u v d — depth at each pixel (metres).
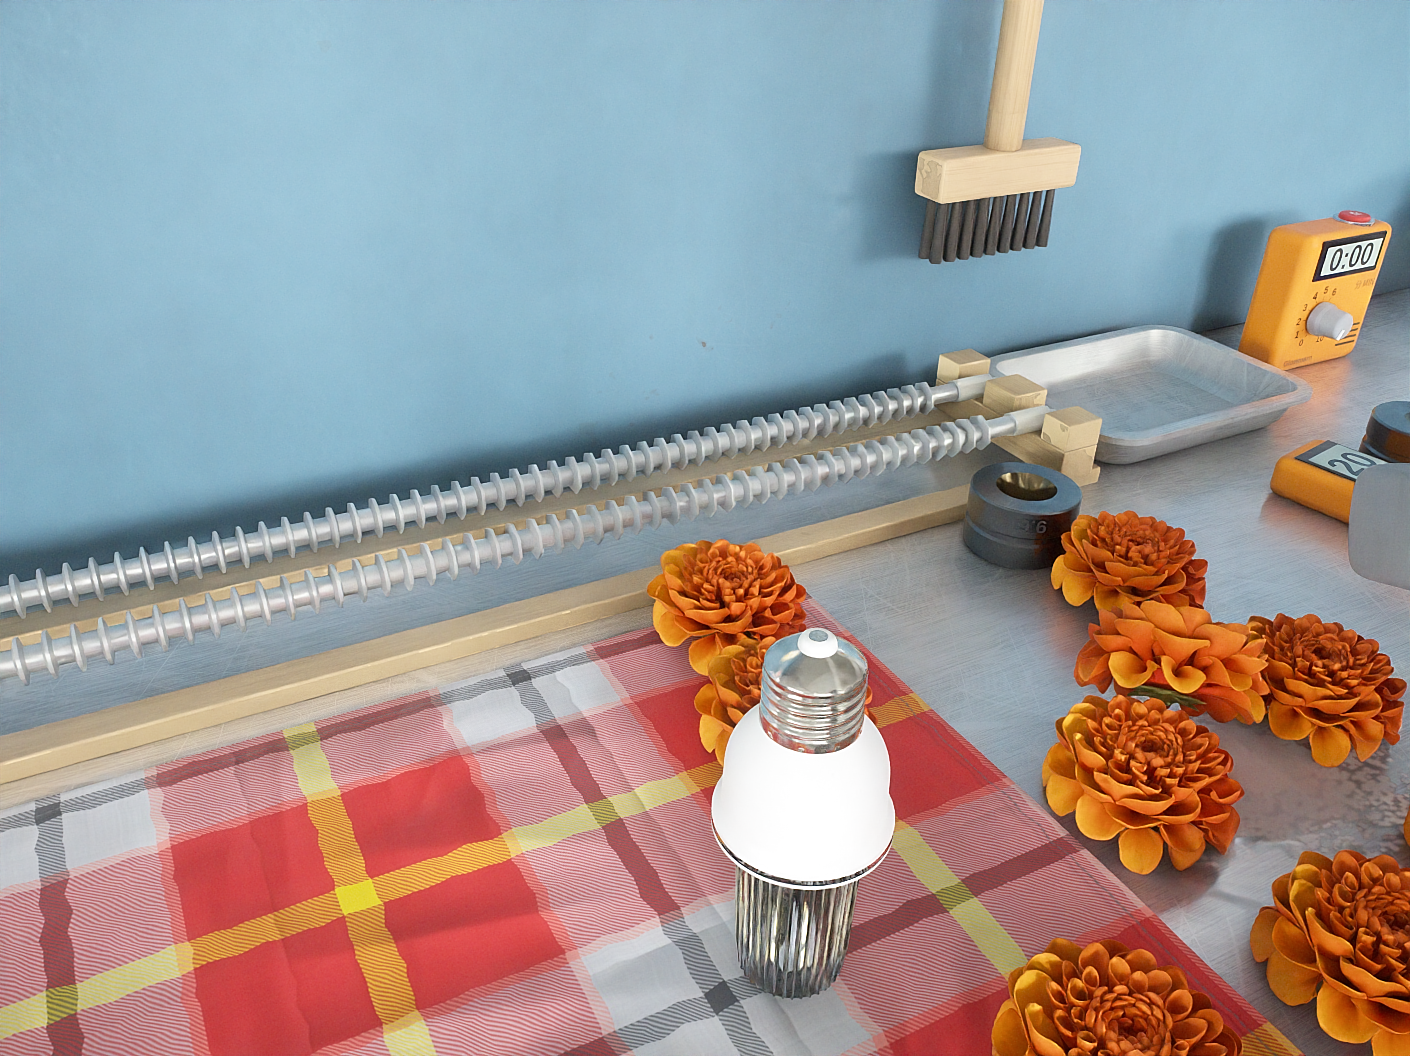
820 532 0.536
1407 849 0.386
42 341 0.457
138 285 0.464
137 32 0.424
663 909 0.355
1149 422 0.660
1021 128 0.587
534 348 0.559
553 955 0.340
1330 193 0.786
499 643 0.469
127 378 0.478
